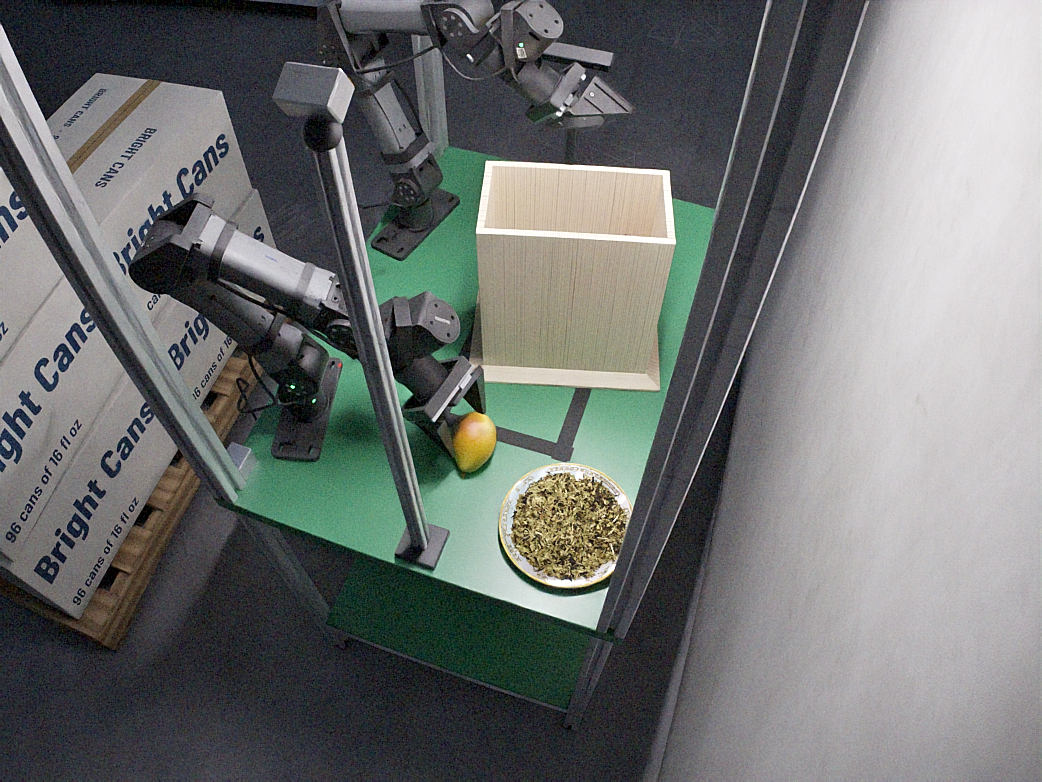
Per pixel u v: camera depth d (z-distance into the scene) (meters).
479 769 1.659
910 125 0.923
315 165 0.518
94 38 3.373
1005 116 0.595
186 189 1.765
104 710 1.691
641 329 1.138
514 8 0.955
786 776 0.755
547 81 1.039
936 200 0.762
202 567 1.916
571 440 1.182
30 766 1.593
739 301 0.449
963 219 0.667
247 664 1.779
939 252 0.721
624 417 1.206
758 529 1.357
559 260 1.029
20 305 1.333
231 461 1.072
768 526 1.273
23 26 3.504
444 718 1.724
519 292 1.087
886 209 0.974
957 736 0.430
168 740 1.663
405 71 3.120
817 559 0.908
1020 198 0.540
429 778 1.645
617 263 1.027
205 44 3.283
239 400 1.175
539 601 1.040
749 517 1.487
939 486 0.589
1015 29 0.590
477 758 1.673
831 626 0.774
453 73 3.111
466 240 1.413
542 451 1.170
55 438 1.505
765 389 1.715
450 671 1.583
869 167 1.129
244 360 2.132
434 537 1.078
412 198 1.323
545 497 1.093
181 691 1.732
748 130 0.356
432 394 1.042
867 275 1.008
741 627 1.255
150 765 1.625
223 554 1.938
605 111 1.051
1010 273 0.537
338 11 1.083
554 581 1.038
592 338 1.163
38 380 1.419
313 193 2.695
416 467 1.153
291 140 2.866
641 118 2.953
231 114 2.968
